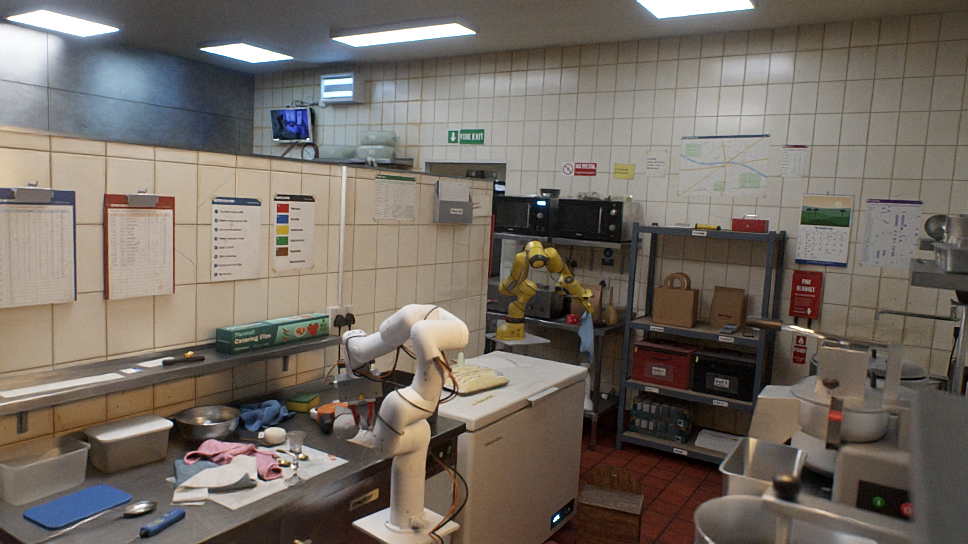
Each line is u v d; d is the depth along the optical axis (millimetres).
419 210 3286
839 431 1524
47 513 1621
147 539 1542
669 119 4808
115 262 2027
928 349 4043
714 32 4583
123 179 2035
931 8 3837
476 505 2647
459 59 5754
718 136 4630
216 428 2097
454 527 1904
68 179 1902
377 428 1796
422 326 1769
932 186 3985
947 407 656
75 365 1970
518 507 2962
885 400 1579
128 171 2045
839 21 4179
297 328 2522
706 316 4746
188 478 1810
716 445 4431
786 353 4475
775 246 4474
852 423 1527
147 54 6173
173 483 1840
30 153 1813
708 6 3868
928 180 3994
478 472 2634
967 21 3849
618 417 4666
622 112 4995
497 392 2931
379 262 3070
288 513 1771
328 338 2616
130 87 6071
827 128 4267
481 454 2640
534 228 4985
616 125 5026
